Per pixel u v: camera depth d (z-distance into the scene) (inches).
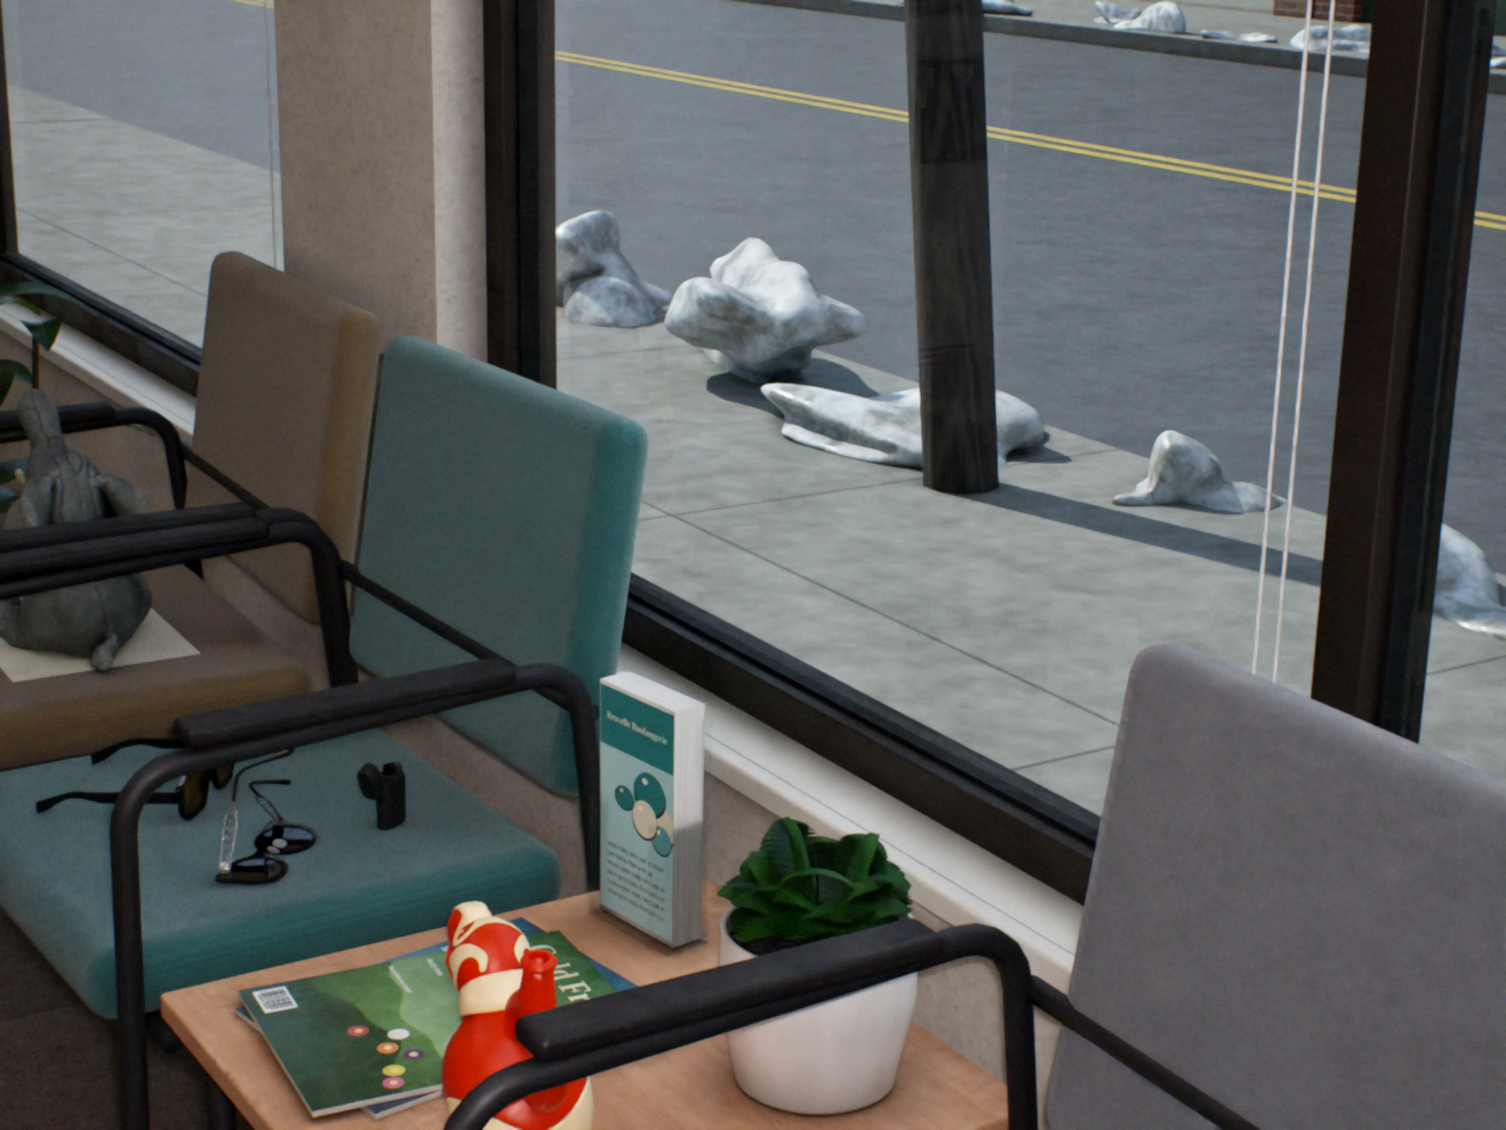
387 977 76.51
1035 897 75.46
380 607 98.24
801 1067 68.62
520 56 100.83
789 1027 68.12
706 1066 72.16
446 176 102.57
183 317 274.94
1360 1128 55.13
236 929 80.88
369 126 107.29
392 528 97.40
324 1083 69.96
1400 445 61.95
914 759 82.10
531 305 104.10
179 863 85.40
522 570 88.86
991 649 166.92
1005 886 76.22
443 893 84.87
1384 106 60.00
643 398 239.66
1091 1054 63.03
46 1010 113.55
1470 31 59.20
